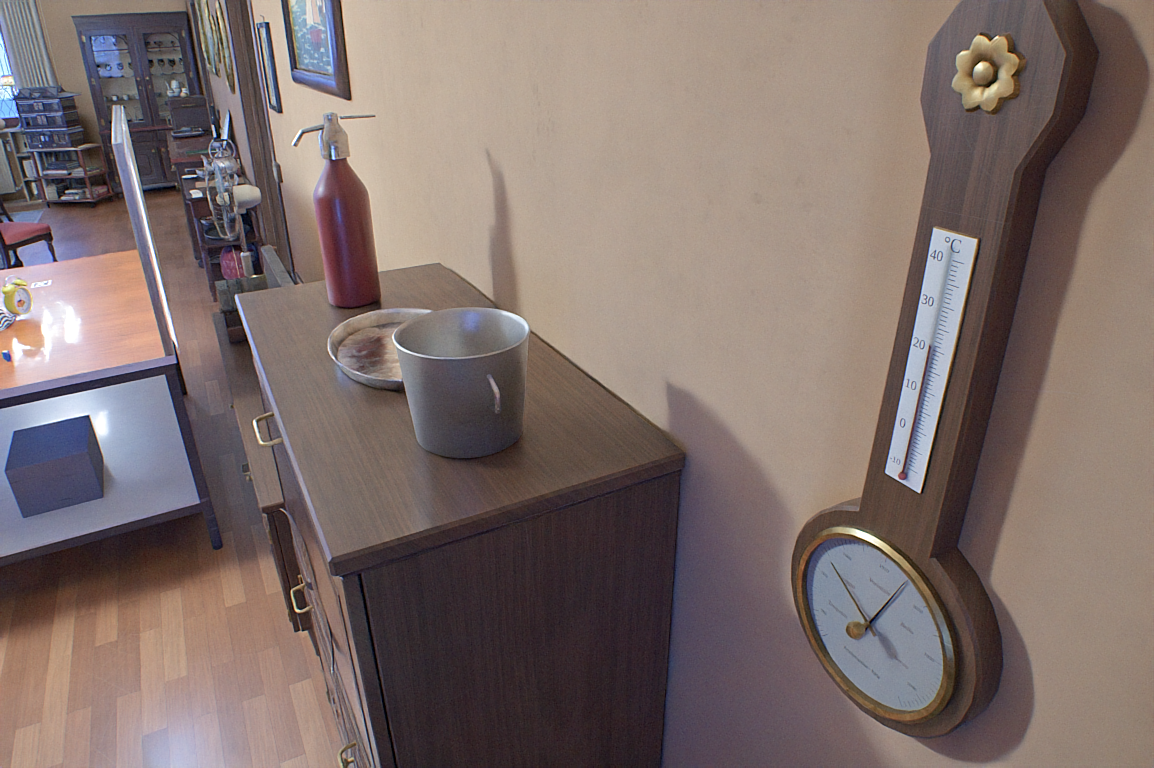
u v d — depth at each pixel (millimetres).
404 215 1821
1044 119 421
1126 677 475
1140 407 436
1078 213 444
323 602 1099
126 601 2506
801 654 789
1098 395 457
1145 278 418
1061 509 495
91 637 2350
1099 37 410
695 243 802
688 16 729
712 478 871
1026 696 548
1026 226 466
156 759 1947
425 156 1573
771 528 790
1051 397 486
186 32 8423
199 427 3622
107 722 2052
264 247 2399
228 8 4515
